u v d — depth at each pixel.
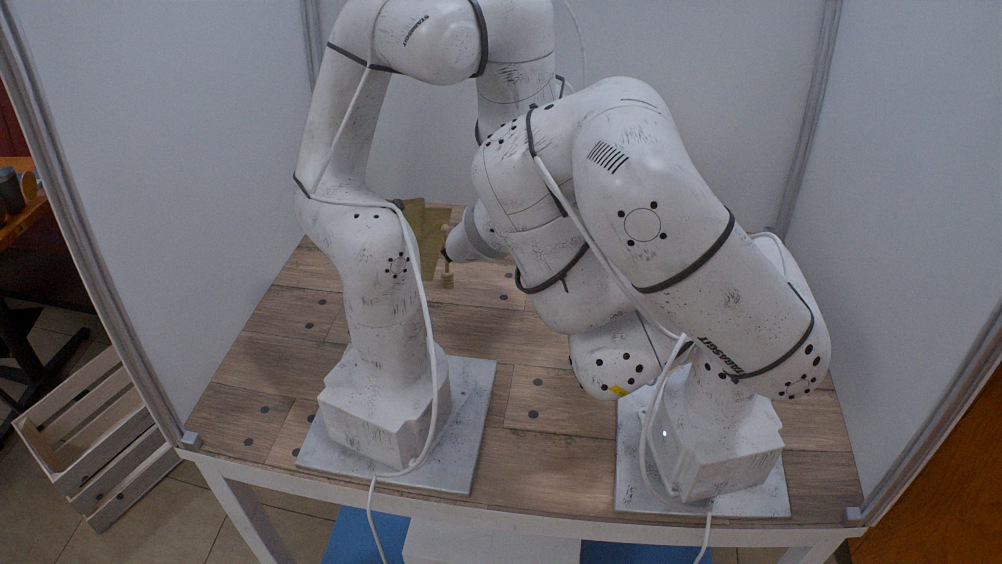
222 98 0.717
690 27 0.846
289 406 0.728
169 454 1.536
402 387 0.638
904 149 0.592
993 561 0.760
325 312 0.871
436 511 0.639
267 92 0.834
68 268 1.880
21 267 1.939
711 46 0.858
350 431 0.644
